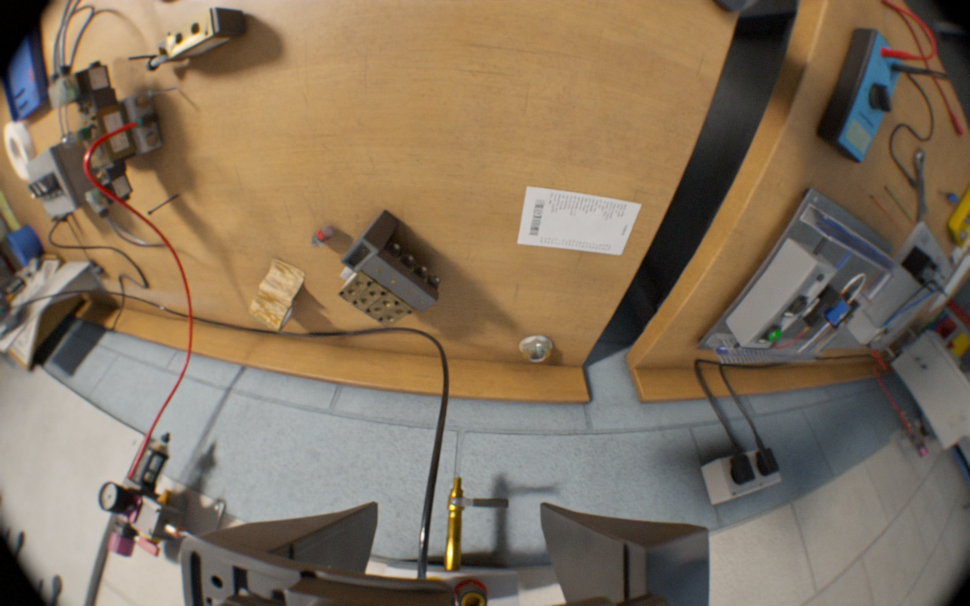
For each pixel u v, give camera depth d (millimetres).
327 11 136
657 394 454
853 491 282
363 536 81
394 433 373
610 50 170
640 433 414
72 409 187
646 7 137
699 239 399
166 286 346
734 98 318
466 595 155
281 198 261
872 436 381
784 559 223
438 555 258
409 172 253
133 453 208
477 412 419
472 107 211
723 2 113
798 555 220
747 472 298
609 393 471
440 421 206
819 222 242
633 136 224
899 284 311
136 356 337
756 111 281
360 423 375
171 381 332
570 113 213
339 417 375
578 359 471
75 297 314
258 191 251
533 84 196
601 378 494
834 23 87
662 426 426
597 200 273
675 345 450
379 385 408
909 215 209
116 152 131
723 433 416
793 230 259
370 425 376
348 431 362
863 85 104
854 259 277
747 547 254
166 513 156
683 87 184
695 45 153
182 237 280
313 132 215
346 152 234
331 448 337
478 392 424
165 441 216
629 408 450
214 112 178
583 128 222
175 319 410
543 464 367
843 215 229
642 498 331
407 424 387
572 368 480
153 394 302
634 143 228
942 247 226
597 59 177
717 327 392
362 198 270
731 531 279
